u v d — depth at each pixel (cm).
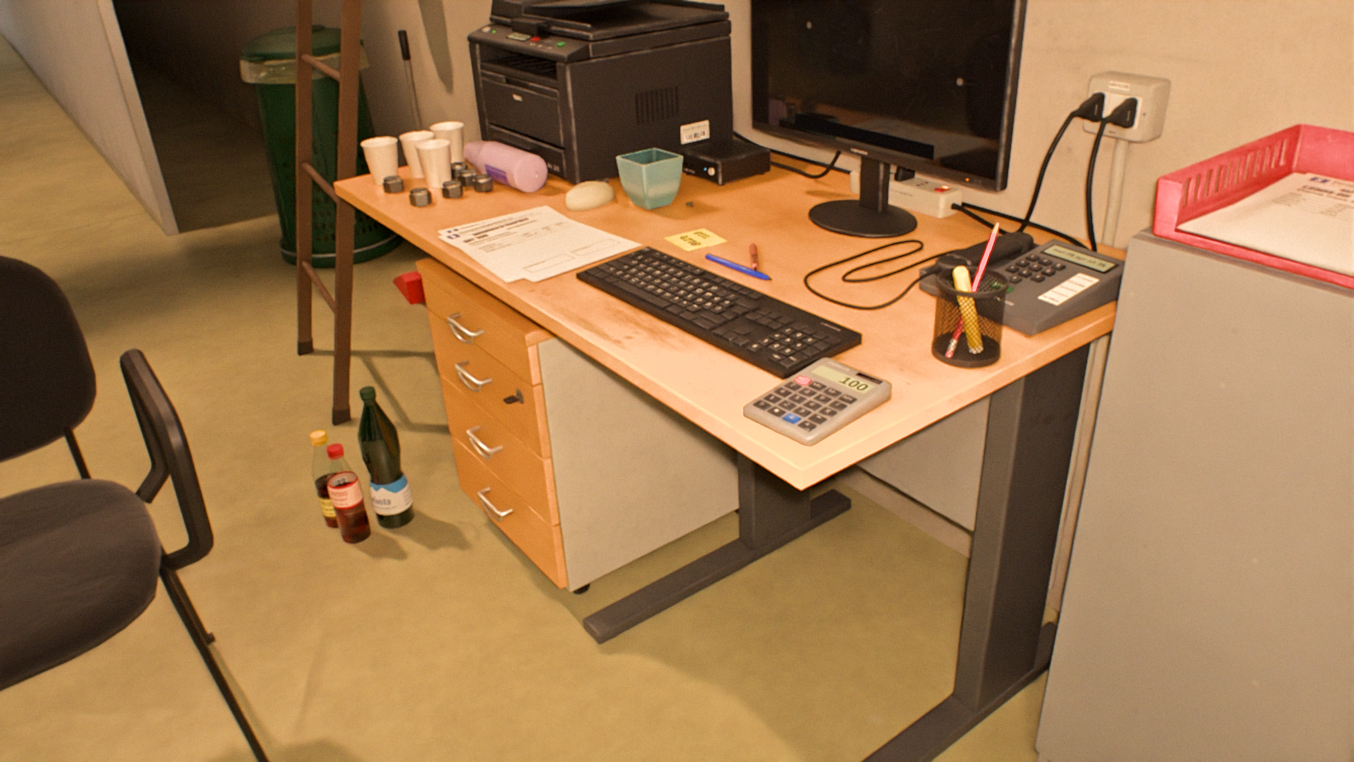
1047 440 136.7
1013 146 156.9
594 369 167.8
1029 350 116.7
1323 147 118.0
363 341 302.7
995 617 147.1
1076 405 138.4
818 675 170.0
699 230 160.2
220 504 226.1
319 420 259.4
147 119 623.7
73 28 460.7
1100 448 117.3
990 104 132.1
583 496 176.8
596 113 179.7
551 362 161.7
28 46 777.1
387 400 267.6
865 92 149.7
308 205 277.5
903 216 158.6
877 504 213.9
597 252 152.9
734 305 128.9
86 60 456.4
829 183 180.1
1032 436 133.6
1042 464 138.4
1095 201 148.1
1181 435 107.8
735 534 206.9
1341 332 90.7
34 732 165.9
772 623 182.2
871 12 143.7
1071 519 171.5
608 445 176.1
